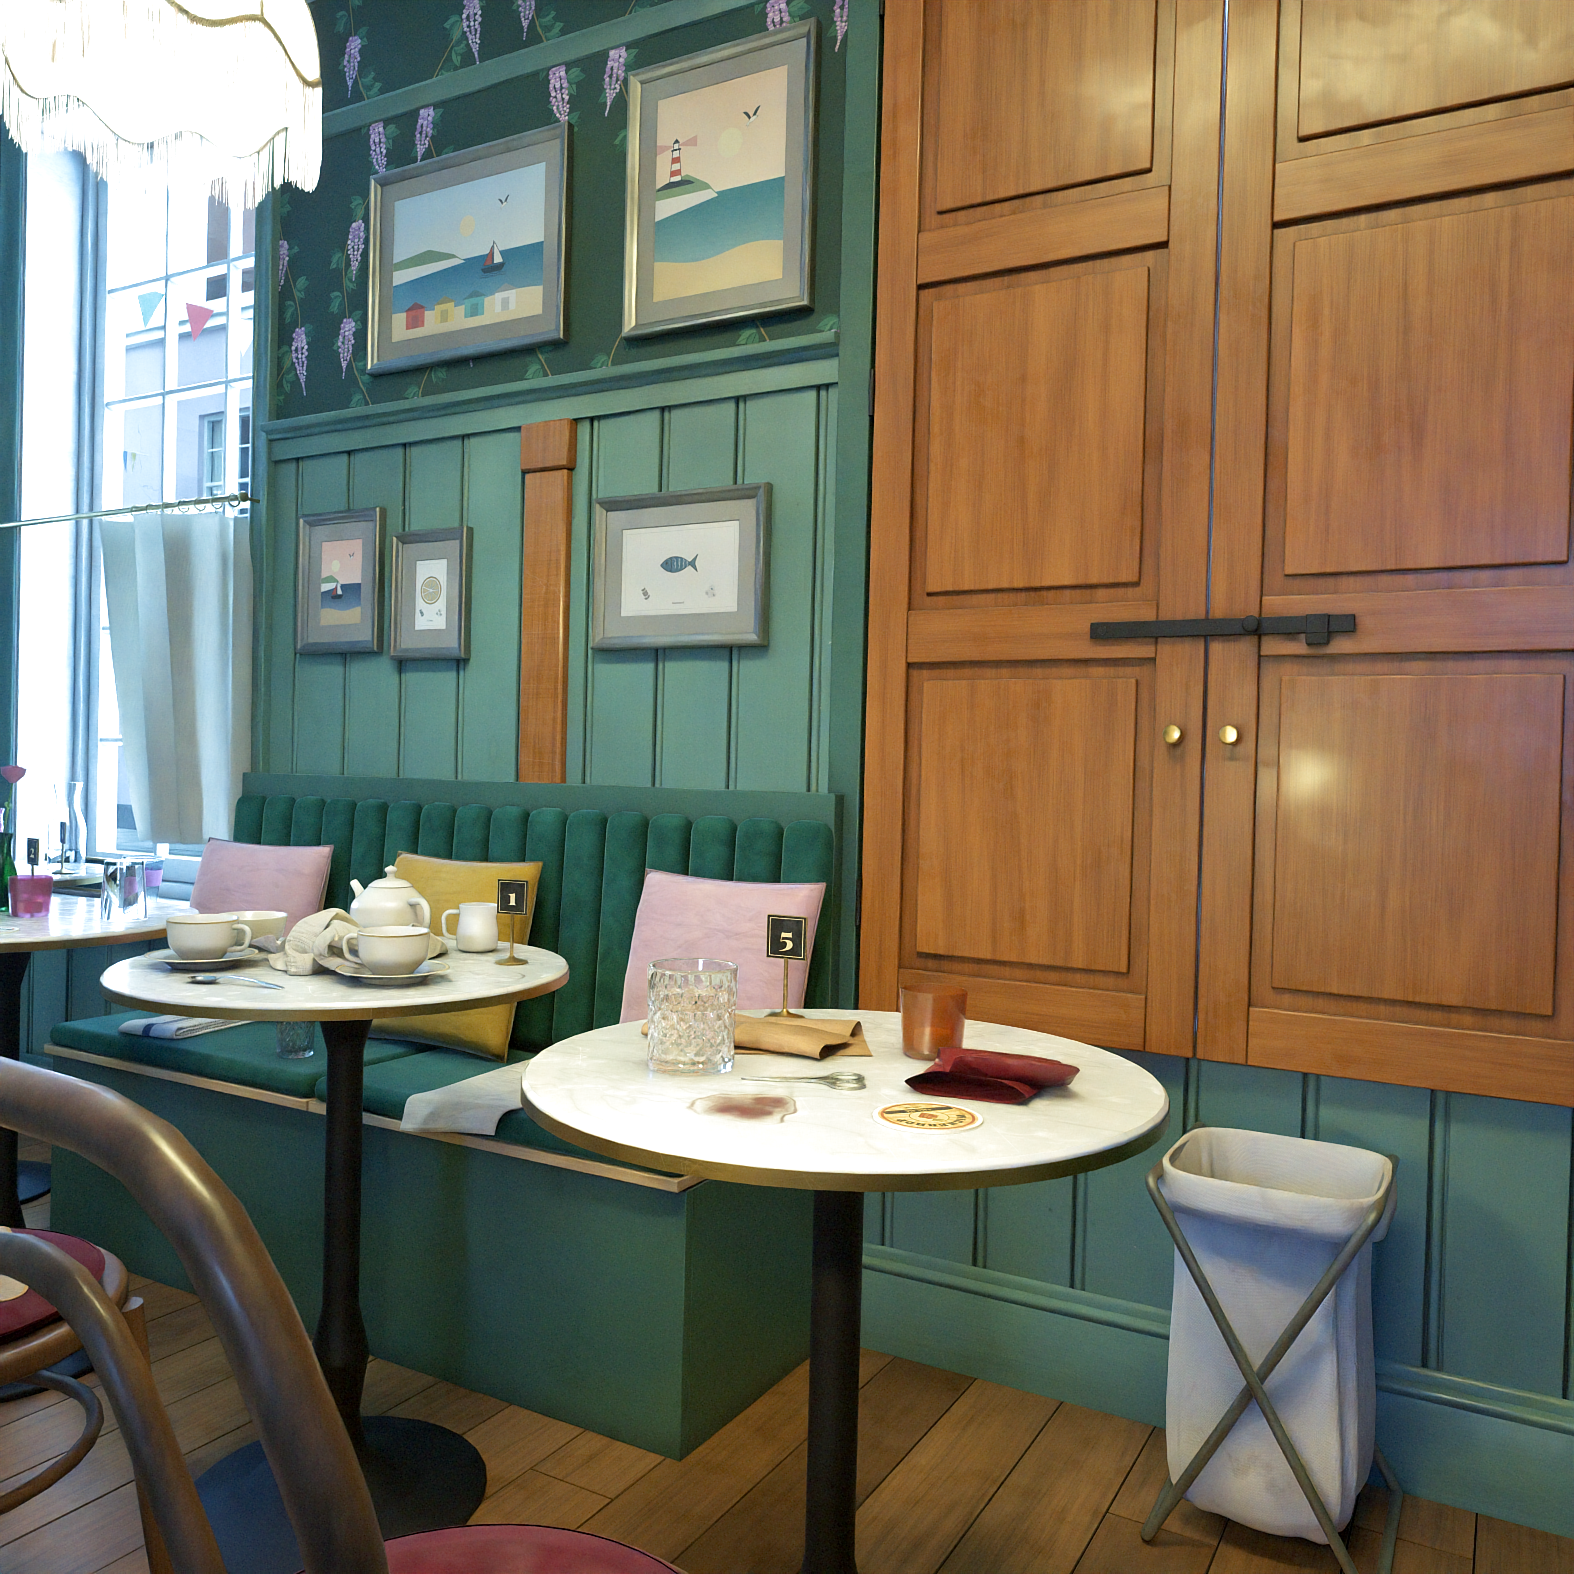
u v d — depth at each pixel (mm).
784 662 2394
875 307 2284
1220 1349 1700
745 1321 2053
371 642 2890
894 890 2246
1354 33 1889
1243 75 1961
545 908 2537
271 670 3084
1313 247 1916
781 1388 2134
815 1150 964
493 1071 2330
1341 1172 1849
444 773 2810
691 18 2483
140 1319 1370
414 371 2854
